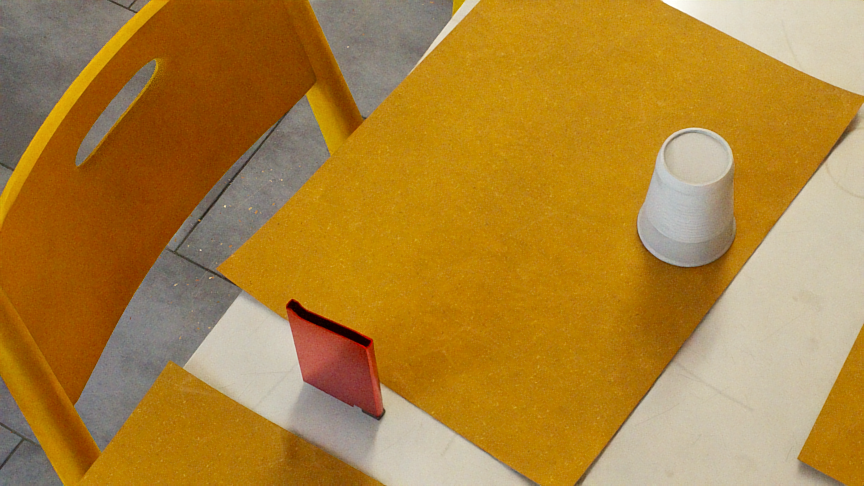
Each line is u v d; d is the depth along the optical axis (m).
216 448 1.099
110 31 2.294
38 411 1.253
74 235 1.263
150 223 1.355
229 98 1.388
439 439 1.099
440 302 1.157
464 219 1.195
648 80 1.260
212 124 1.384
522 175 1.214
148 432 1.107
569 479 1.074
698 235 1.140
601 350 1.131
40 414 1.256
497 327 1.144
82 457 1.307
